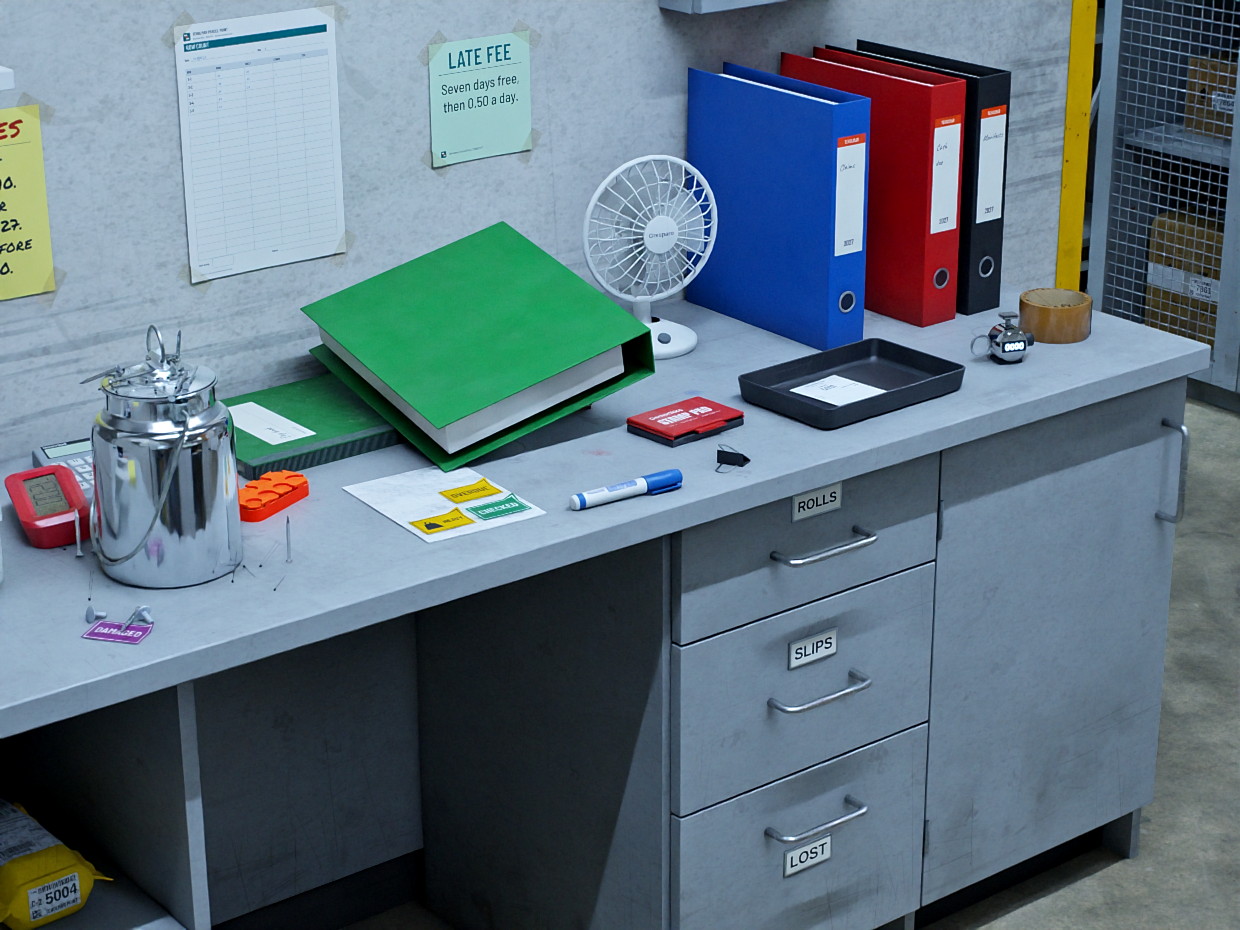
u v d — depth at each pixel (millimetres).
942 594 3021
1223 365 5131
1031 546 3102
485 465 2773
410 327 2872
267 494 2648
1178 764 3724
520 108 3106
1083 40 3718
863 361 3096
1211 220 5330
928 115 3142
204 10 2797
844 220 3095
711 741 2840
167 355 2447
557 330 2839
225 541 2472
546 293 2903
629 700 2853
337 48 2919
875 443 2834
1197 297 5313
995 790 3195
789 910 3008
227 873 3126
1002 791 3204
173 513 2426
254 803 3122
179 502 2424
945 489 2970
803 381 3029
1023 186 3730
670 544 2740
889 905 3125
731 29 3287
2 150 2690
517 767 3081
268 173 2906
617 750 2895
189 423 2392
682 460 2786
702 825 2870
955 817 3159
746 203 3206
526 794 3079
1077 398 3029
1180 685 3976
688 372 3074
